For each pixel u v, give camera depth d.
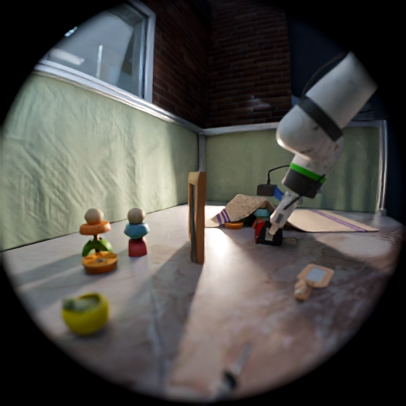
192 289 0.334
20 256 0.410
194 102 1.701
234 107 1.827
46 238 0.546
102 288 0.323
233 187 1.416
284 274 0.382
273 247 0.534
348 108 0.296
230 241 0.583
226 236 0.631
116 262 0.404
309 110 0.328
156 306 0.284
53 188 0.559
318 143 0.353
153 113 0.939
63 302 0.209
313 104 0.322
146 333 0.228
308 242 0.568
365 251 0.473
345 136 1.040
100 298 0.253
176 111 1.447
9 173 0.442
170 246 0.538
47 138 0.528
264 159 1.286
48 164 0.539
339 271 0.379
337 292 0.305
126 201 0.854
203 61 1.813
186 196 1.339
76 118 0.610
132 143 0.856
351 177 1.053
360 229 0.673
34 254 0.434
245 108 1.781
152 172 1.002
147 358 0.190
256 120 1.747
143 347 0.205
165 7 1.177
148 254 0.481
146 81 1.122
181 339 0.221
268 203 0.732
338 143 0.401
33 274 0.340
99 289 0.319
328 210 1.103
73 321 0.197
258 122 1.741
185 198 1.329
